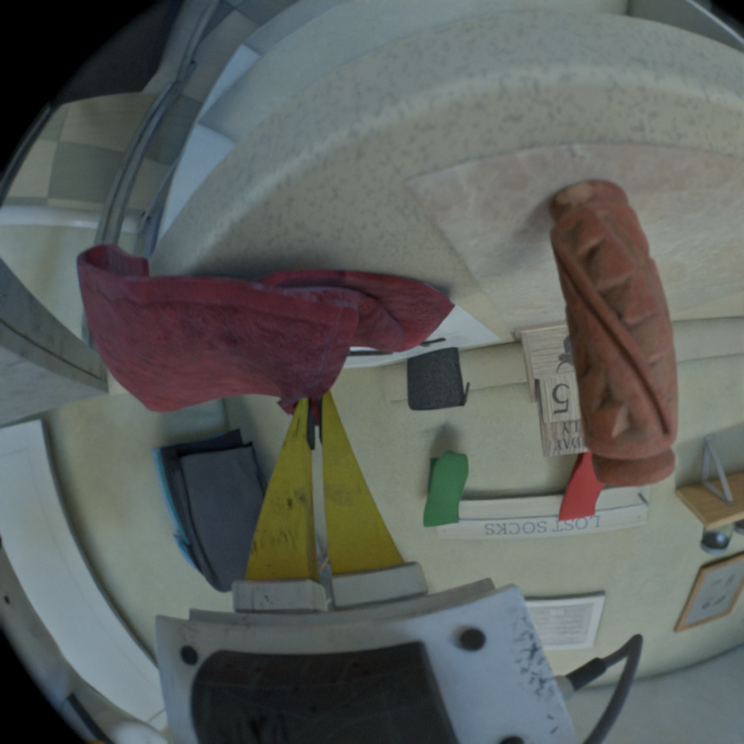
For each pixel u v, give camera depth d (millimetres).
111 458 523
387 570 76
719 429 467
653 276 51
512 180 55
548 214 73
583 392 69
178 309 63
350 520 89
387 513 825
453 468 641
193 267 59
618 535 597
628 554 590
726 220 51
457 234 84
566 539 649
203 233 51
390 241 84
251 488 817
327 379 119
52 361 73
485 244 95
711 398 470
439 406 529
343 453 110
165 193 534
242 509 769
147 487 651
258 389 138
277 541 79
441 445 731
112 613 271
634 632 590
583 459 527
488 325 315
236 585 63
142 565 525
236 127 216
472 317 250
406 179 52
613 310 56
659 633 553
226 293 67
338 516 90
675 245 86
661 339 51
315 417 129
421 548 804
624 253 50
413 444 757
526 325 349
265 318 79
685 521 520
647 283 50
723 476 405
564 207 60
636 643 53
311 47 123
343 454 109
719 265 100
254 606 60
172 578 628
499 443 678
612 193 50
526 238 91
